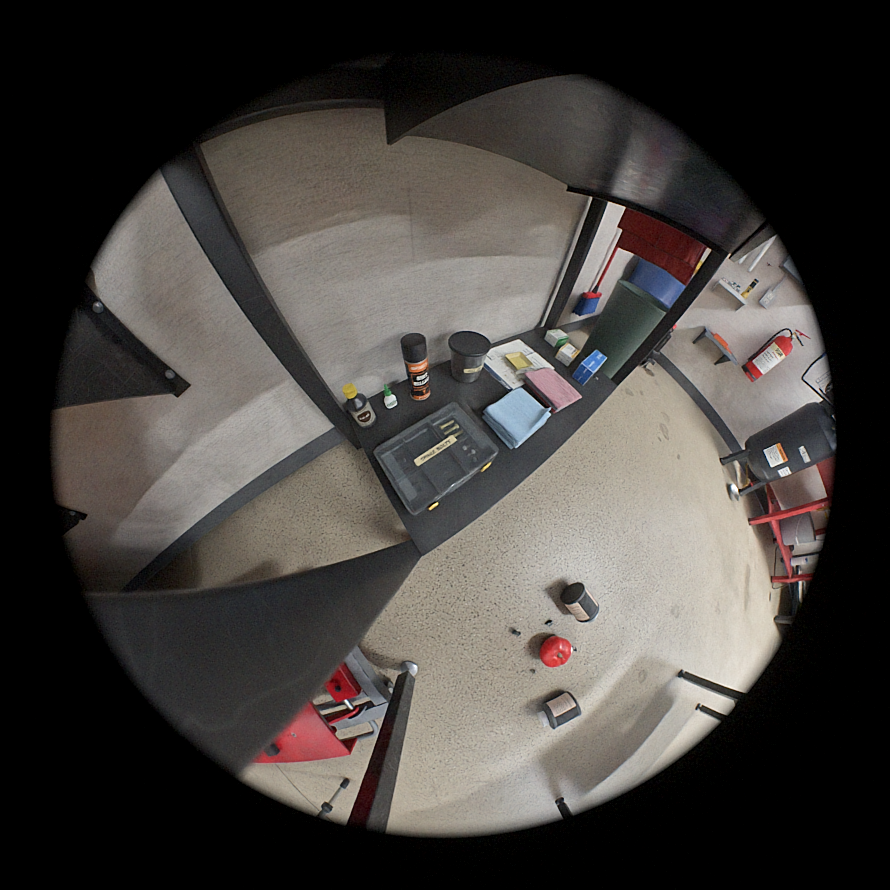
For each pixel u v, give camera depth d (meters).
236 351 0.253
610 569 0.472
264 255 0.172
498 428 0.506
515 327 0.767
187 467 0.297
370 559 0.147
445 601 0.462
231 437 0.365
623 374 0.594
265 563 0.469
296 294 0.261
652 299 0.520
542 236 0.408
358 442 0.643
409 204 0.227
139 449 0.161
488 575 0.497
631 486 0.611
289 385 0.400
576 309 0.888
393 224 0.250
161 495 0.253
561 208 0.327
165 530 0.302
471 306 0.547
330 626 0.058
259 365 0.310
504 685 0.322
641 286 0.740
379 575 0.142
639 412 0.805
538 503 0.599
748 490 0.445
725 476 0.590
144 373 0.110
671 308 0.314
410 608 0.450
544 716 0.222
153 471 0.211
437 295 0.453
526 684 0.316
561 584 0.469
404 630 0.416
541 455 0.488
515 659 0.364
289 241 0.181
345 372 0.486
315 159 0.094
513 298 0.607
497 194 0.258
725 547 0.393
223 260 0.109
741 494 0.496
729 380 0.576
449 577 0.496
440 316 0.520
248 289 0.161
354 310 0.366
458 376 0.585
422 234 0.294
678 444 0.709
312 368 0.344
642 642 0.313
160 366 0.141
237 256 0.119
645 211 0.141
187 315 0.141
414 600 0.462
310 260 0.229
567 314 0.916
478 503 0.431
